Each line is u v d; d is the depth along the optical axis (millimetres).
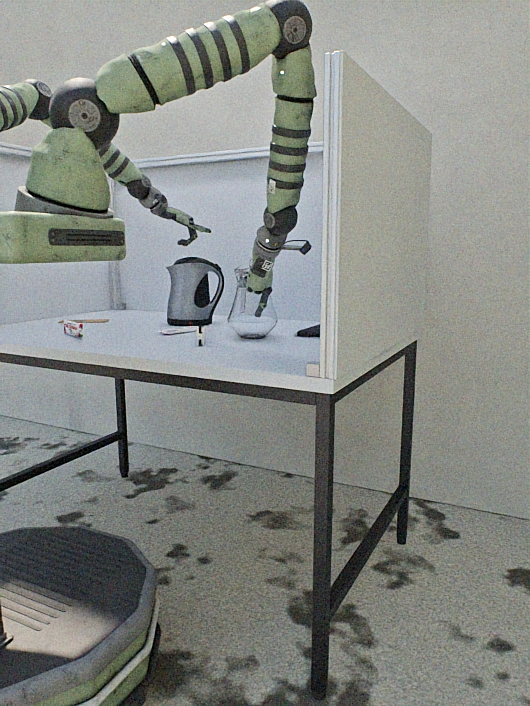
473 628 1463
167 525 2026
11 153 1817
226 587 1651
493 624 1477
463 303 2035
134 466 2579
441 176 1998
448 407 2121
